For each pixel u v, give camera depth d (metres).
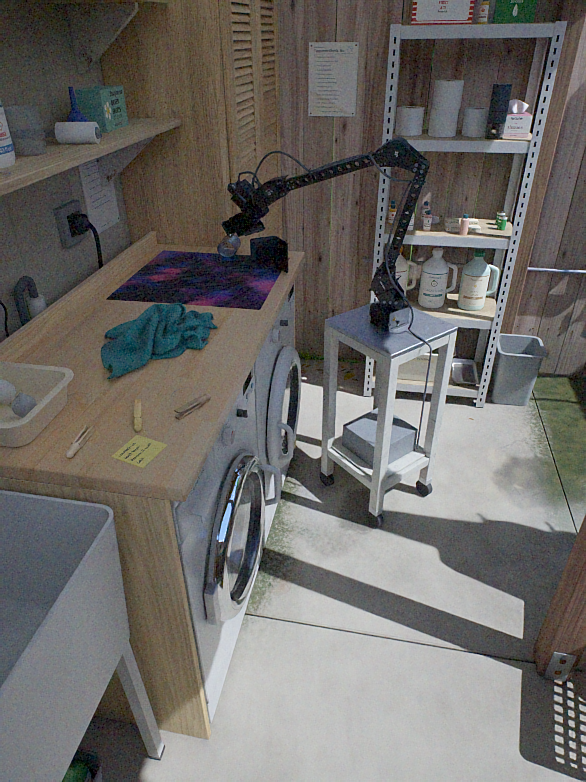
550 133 2.296
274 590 1.879
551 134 2.297
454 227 2.403
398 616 1.789
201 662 1.346
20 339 1.391
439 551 2.011
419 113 2.222
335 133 2.546
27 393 1.228
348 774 1.410
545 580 1.899
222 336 1.467
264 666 1.654
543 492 2.260
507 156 2.458
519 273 2.628
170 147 1.938
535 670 1.632
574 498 2.224
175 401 1.210
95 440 1.097
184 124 1.887
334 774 1.410
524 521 2.128
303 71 2.437
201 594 1.286
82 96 1.554
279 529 2.110
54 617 0.820
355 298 2.963
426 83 2.370
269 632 1.748
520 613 1.793
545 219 2.568
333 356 1.965
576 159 2.413
